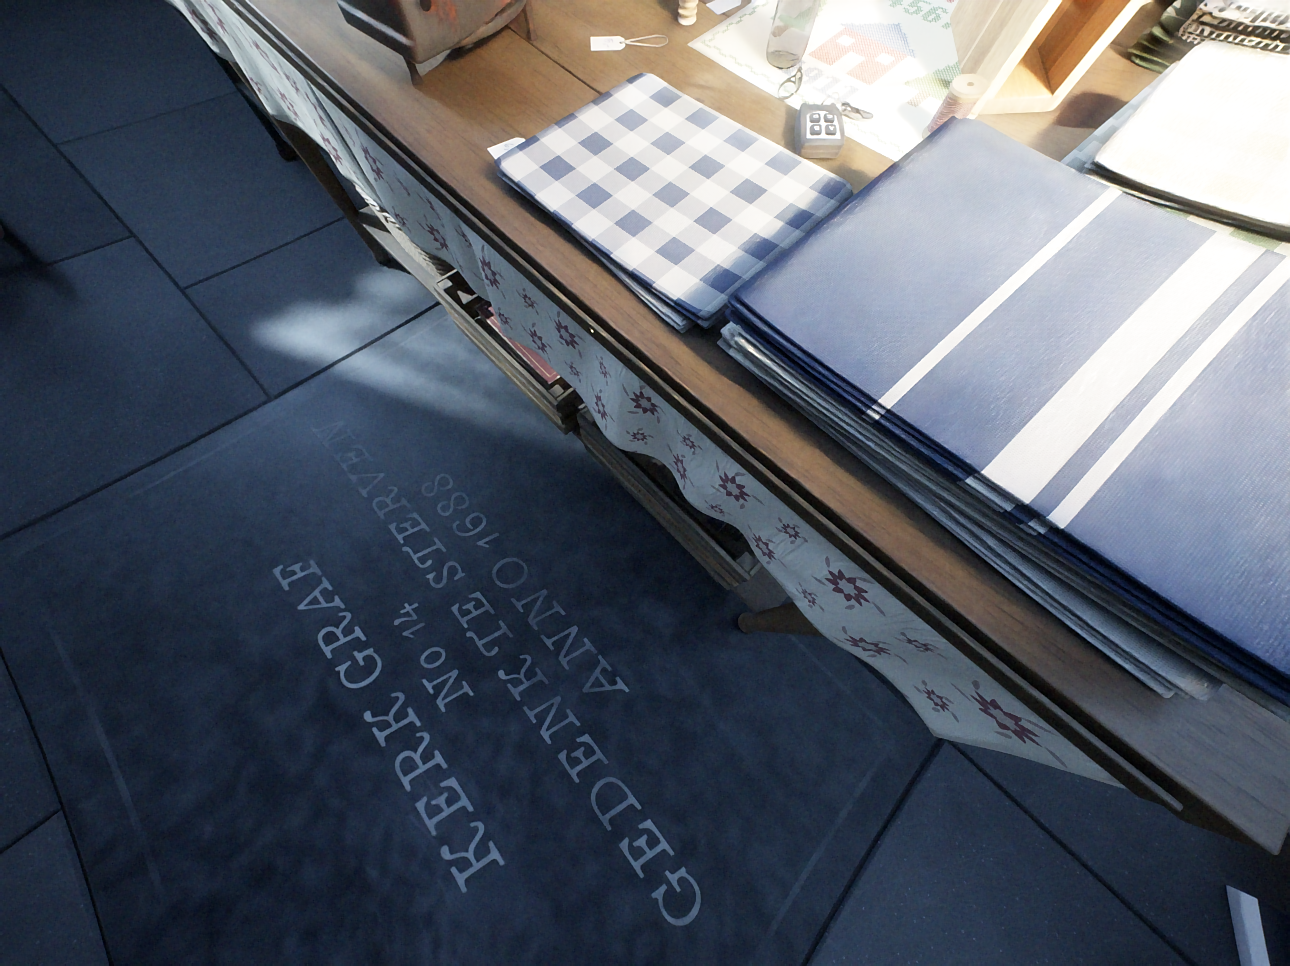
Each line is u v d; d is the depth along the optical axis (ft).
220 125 5.261
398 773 2.749
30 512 3.440
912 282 0.797
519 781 2.723
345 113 1.390
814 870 2.567
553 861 2.578
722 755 2.771
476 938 2.467
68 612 3.157
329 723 2.860
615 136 1.164
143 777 2.781
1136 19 1.402
